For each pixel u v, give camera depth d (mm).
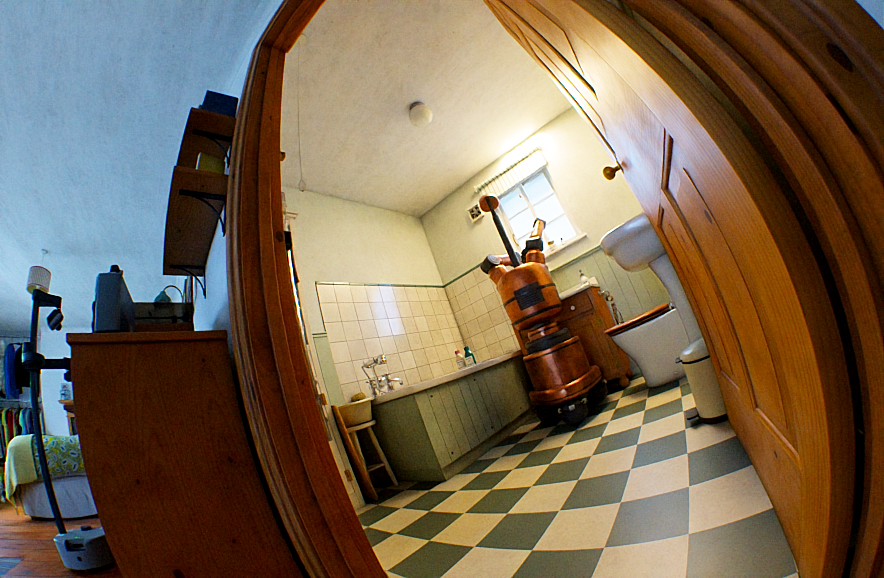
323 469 524
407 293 2869
